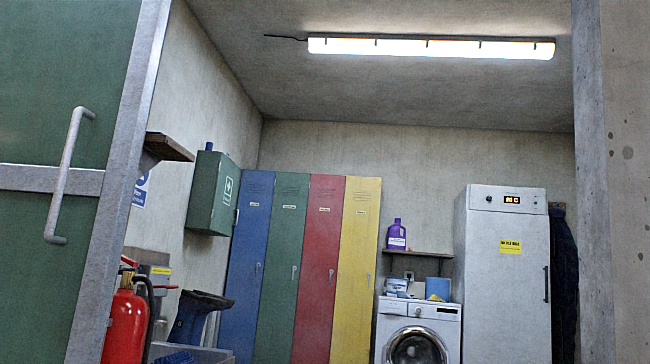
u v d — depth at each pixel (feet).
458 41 8.954
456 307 10.709
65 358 2.883
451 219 13.142
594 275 3.026
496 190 11.240
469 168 13.436
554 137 13.350
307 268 11.807
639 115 3.010
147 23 3.424
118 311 3.745
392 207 13.437
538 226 10.912
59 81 3.426
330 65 10.719
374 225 11.862
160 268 7.879
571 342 11.747
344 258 11.751
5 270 3.108
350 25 9.007
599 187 3.040
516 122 12.955
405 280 11.991
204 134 10.097
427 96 11.854
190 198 9.526
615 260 2.814
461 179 13.387
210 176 9.591
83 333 2.908
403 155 13.779
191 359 7.698
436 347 10.456
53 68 3.462
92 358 2.910
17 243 3.146
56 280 3.045
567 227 12.362
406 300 10.873
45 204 3.192
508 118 12.733
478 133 13.659
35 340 2.962
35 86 3.442
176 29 8.492
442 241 13.024
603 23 3.196
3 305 3.048
